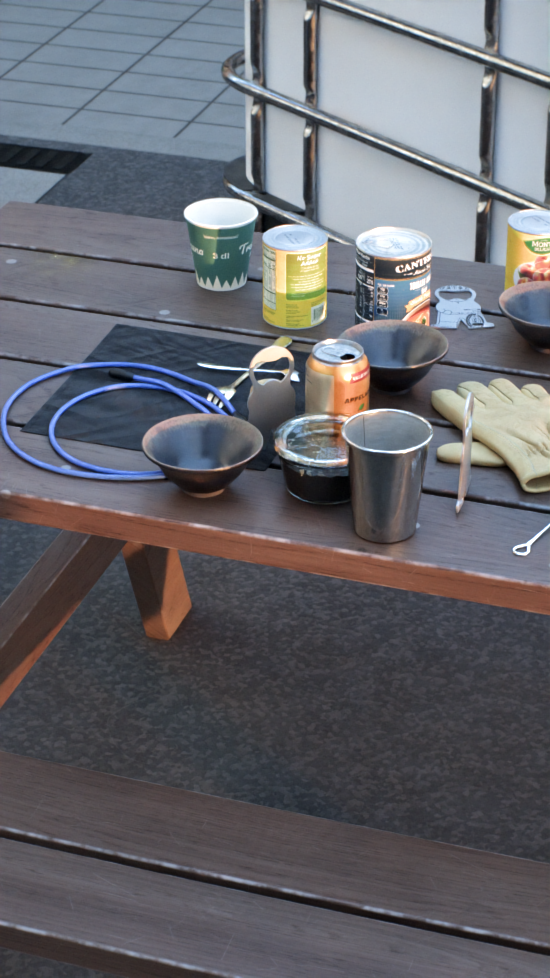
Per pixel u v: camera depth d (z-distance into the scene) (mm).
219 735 3181
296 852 2281
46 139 5179
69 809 2340
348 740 3172
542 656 3353
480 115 3497
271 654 3357
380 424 2254
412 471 2198
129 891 2227
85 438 2427
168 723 3206
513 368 2575
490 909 2204
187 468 2345
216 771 3109
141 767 3116
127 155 5091
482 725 3203
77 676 3306
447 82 3564
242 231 2710
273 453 2398
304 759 3133
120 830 2311
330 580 3536
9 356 2605
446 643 3383
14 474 2361
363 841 2296
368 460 2187
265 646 3376
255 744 3163
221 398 2482
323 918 2193
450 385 2538
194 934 2172
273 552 2259
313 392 2356
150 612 3341
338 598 3491
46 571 2810
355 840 2298
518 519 2283
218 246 2713
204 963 2136
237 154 5091
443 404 2462
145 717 3218
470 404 2266
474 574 2196
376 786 3080
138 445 2413
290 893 2230
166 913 2198
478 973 2123
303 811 3032
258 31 3872
